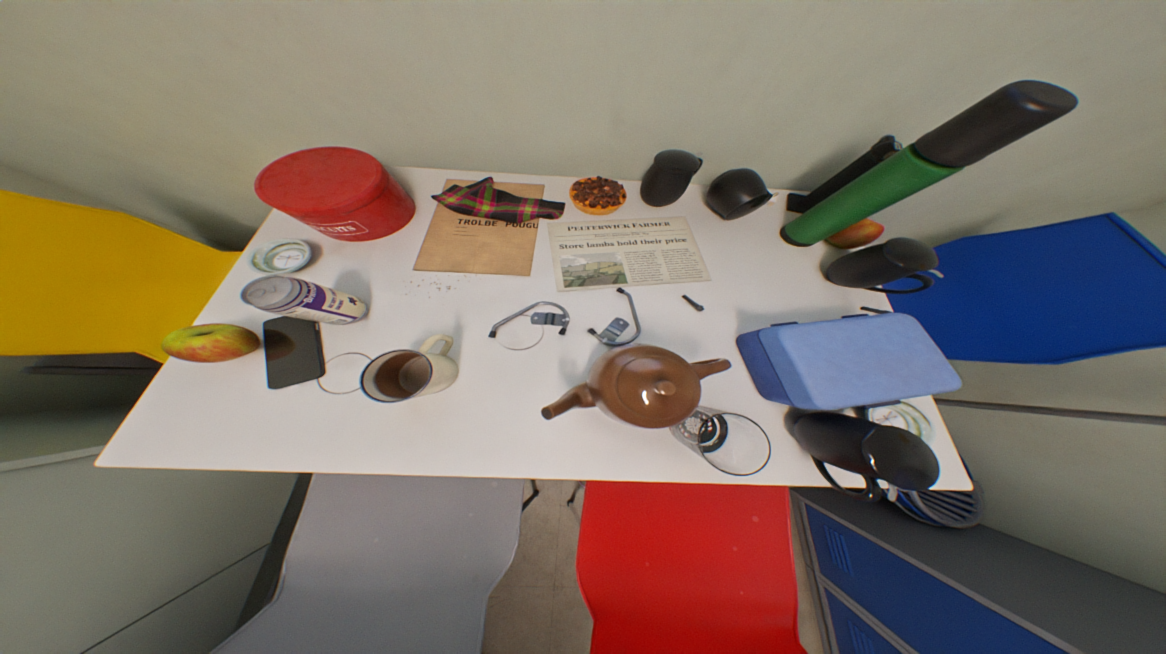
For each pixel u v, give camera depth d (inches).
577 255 17.33
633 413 9.78
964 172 19.30
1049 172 18.99
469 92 15.00
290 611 15.91
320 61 13.73
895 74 13.29
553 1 11.13
